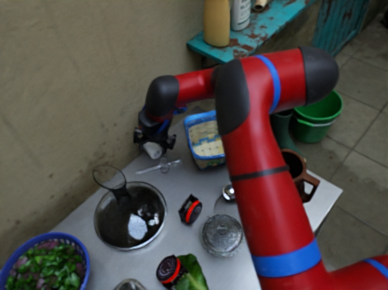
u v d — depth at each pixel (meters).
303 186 0.965
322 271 0.514
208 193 1.077
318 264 0.511
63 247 1.002
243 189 0.523
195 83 0.927
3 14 0.654
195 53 1.184
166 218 1.034
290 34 1.719
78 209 1.076
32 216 0.980
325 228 1.770
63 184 1.011
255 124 0.510
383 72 2.454
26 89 0.768
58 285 0.851
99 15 0.816
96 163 1.075
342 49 2.644
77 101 0.894
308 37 1.931
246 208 0.523
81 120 0.938
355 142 2.093
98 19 0.820
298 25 1.738
